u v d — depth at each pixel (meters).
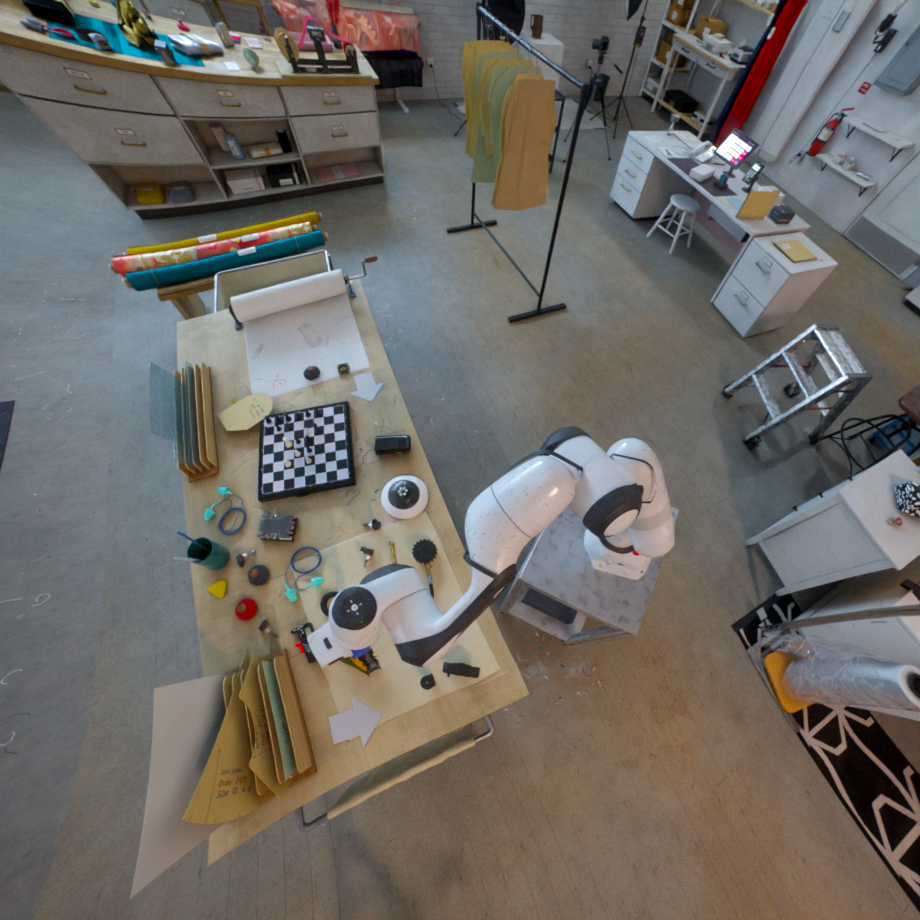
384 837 1.459
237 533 1.132
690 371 2.925
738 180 3.154
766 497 2.485
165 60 2.494
